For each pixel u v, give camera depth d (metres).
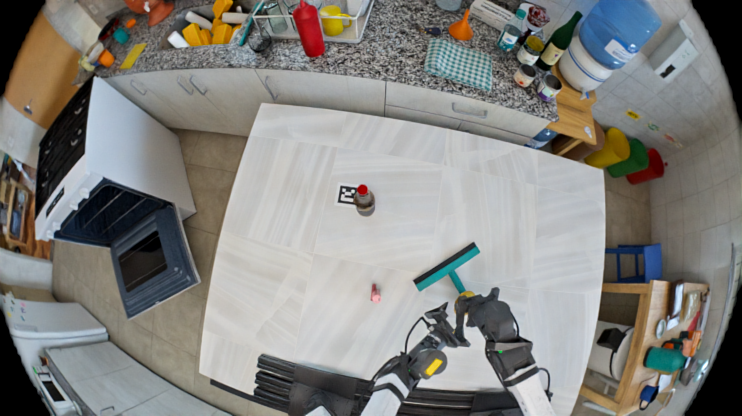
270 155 0.921
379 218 0.860
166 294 1.301
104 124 0.949
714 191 0.766
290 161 0.913
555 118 0.793
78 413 0.523
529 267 0.807
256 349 0.774
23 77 0.653
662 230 1.380
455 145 0.909
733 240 0.453
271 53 0.888
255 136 0.941
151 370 1.412
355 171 0.897
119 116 1.099
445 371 0.744
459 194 0.870
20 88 0.668
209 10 1.071
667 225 1.326
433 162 0.897
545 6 0.846
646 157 1.347
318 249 0.844
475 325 0.630
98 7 0.932
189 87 1.111
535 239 0.827
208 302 0.811
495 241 0.831
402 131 0.925
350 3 0.852
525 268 0.807
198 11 1.071
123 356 1.308
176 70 0.964
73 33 1.203
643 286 0.821
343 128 0.934
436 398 0.695
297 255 0.841
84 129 0.799
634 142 1.405
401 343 0.771
